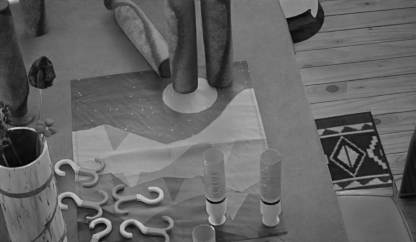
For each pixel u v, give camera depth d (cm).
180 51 218.5
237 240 196.0
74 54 238.9
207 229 198.4
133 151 213.5
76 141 217.6
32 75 172.9
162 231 197.3
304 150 212.4
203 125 219.5
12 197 178.7
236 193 204.9
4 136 165.4
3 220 202.2
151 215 201.0
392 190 241.5
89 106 225.5
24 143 184.0
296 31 361.7
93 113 223.8
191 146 213.8
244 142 214.9
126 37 242.6
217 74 224.9
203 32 219.3
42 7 239.8
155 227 199.3
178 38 216.4
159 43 230.1
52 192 183.3
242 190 205.4
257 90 227.0
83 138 218.2
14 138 182.9
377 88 340.5
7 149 183.6
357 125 326.9
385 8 371.9
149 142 216.5
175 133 218.1
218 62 222.5
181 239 196.8
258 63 233.6
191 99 225.7
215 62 222.6
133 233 198.4
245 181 207.2
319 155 210.5
